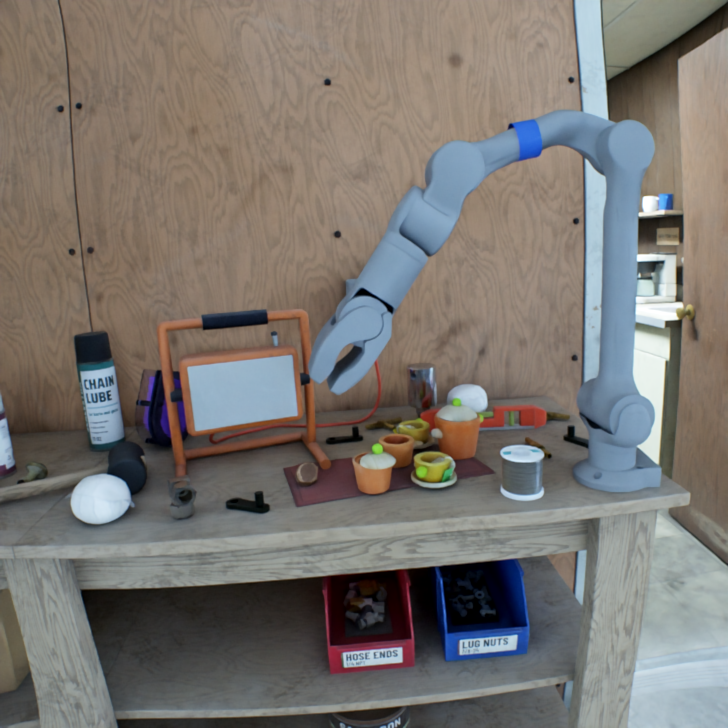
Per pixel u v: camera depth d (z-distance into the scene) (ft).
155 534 2.247
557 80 3.581
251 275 3.717
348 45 3.465
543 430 3.234
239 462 3.011
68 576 2.344
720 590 6.000
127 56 3.383
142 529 2.295
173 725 3.561
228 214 3.630
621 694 2.609
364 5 3.416
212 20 3.375
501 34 3.501
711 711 4.470
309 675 2.875
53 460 3.196
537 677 2.724
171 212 3.605
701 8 8.155
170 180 3.565
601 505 2.268
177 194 3.585
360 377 2.251
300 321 2.901
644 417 2.269
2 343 3.697
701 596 5.943
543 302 3.877
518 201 3.729
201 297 3.725
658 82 9.866
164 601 3.599
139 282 3.680
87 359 3.212
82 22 3.316
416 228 2.178
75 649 2.366
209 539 2.190
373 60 3.493
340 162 3.609
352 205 3.667
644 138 2.111
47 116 3.420
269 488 2.642
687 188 6.921
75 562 2.411
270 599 3.584
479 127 3.617
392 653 2.858
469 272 3.803
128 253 3.639
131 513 2.452
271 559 2.463
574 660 2.814
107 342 3.290
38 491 2.585
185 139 3.520
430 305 3.832
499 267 3.809
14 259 3.591
